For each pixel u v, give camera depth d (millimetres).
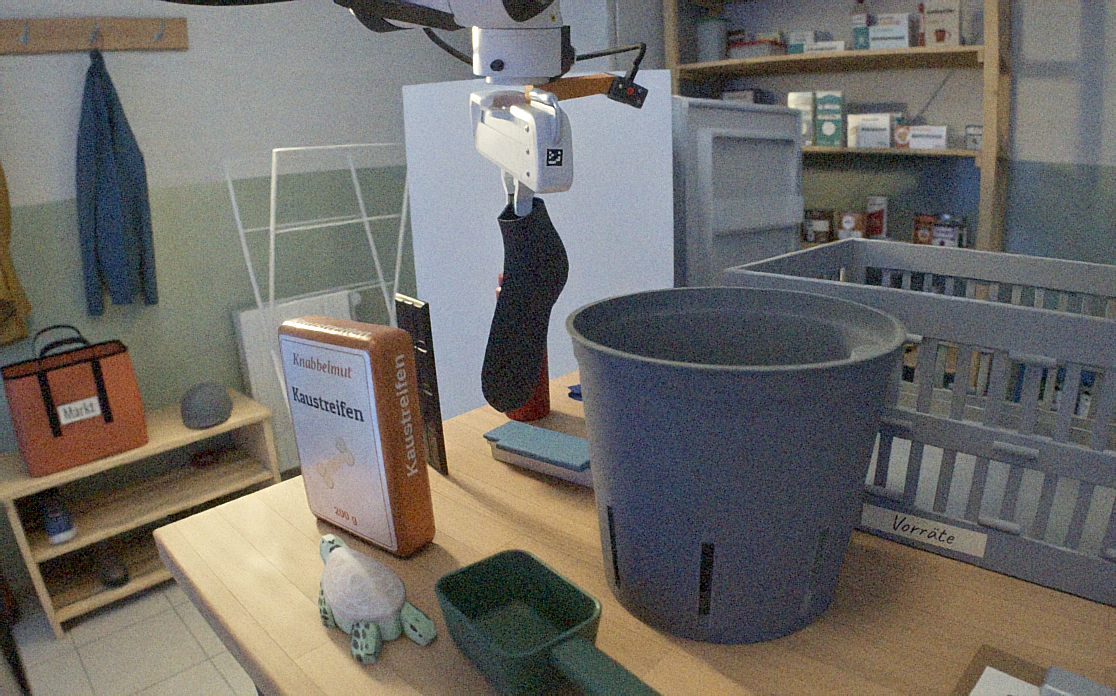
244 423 1867
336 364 466
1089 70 1737
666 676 365
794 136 1885
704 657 379
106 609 1648
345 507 510
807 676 354
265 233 2165
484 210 1265
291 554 500
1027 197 1982
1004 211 2038
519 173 625
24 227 1573
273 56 2056
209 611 432
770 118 1861
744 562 363
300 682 361
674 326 518
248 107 2030
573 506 570
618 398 366
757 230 1860
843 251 716
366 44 2314
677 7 2460
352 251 2442
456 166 1246
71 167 1645
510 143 633
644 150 1200
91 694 1320
